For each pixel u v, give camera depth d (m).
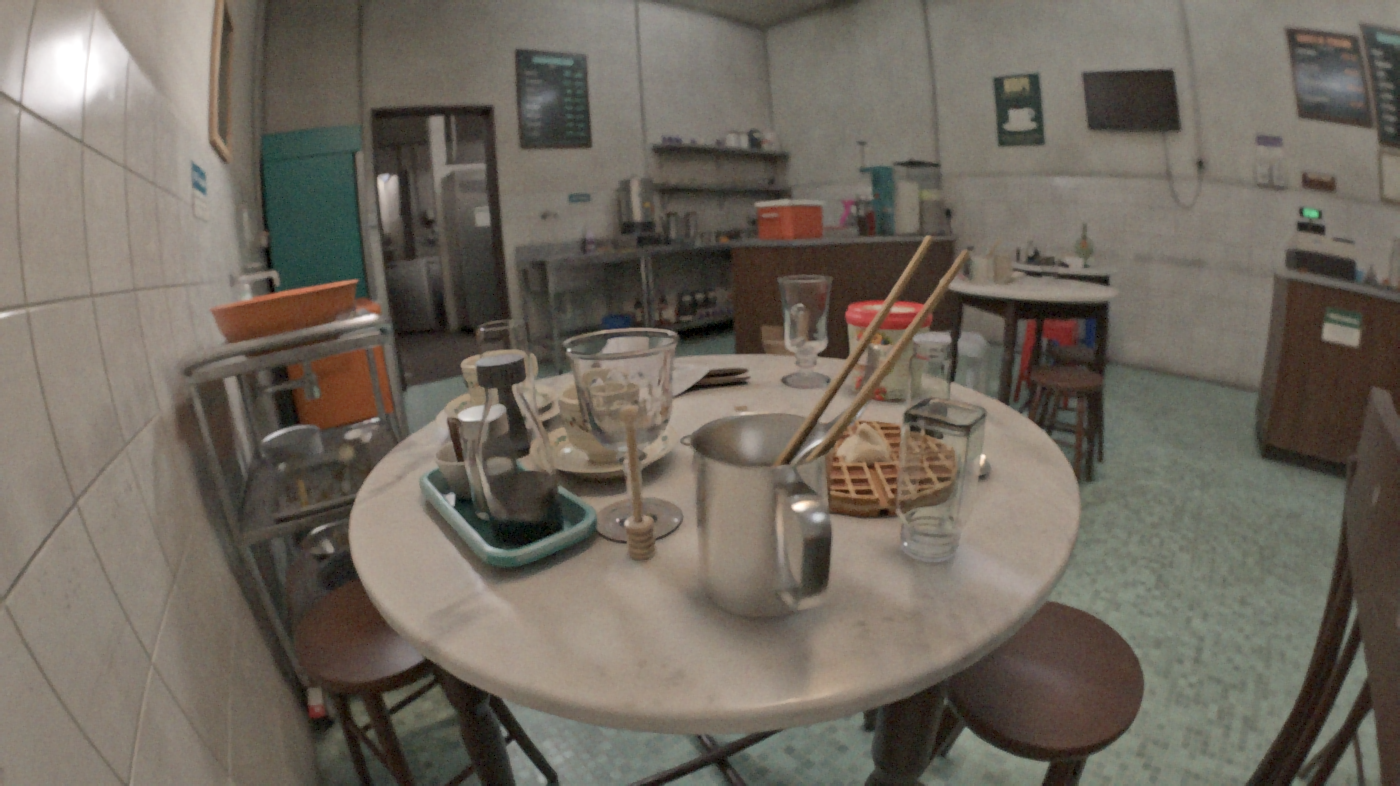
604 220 4.567
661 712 0.233
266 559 1.134
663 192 4.864
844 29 4.479
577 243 4.436
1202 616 0.935
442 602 0.318
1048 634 0.574
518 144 3.976
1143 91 2.522
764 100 5.418
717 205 5.280
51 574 0.235
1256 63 1.803
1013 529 0.348
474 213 5.605
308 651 0.619
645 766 0.893
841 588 0.314
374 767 0.836
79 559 0.291
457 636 0.286
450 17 3.394
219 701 0.504
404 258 8.826
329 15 2.853
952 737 0.718
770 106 5.485
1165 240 2.776
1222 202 2.347
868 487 0.405
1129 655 0.491
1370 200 1.350
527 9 3.735
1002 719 0.465
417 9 3.227
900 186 3.743
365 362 2.158
